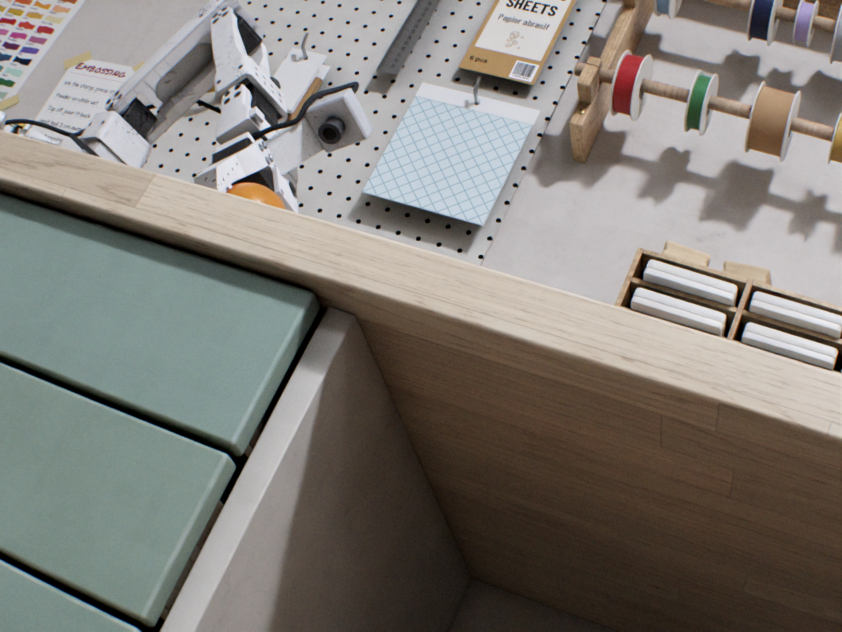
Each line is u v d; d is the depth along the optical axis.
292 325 0.663
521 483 0.816
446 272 0.649
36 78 1.648
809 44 1.378
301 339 0.673
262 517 0.644
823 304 1.188
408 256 0.658
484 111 1.411
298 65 1.476
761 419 0.583
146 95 1.005
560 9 1.488
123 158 0.997
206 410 0.646
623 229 1.368
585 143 1.391
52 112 1.607
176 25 1.647
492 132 1.394
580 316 0.623
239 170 0.791
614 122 1.442
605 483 0.749
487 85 1.469
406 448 0.828
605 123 1.443
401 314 0.656
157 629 0.718
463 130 1.402
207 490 0.624
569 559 0.926
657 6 1.412
